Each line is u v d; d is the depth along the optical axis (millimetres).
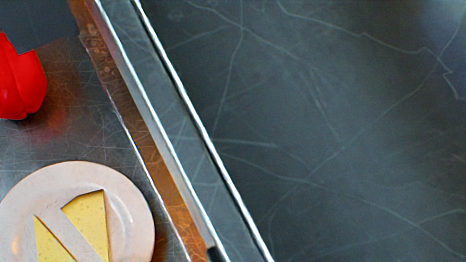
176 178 297
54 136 817
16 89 769
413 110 264
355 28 273
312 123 262
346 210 253
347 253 249
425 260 249
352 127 262
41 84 787
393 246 250
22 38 318
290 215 253
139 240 769
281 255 249
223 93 265
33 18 311
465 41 271
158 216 792
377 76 267
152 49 270
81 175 788
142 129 771
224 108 264
